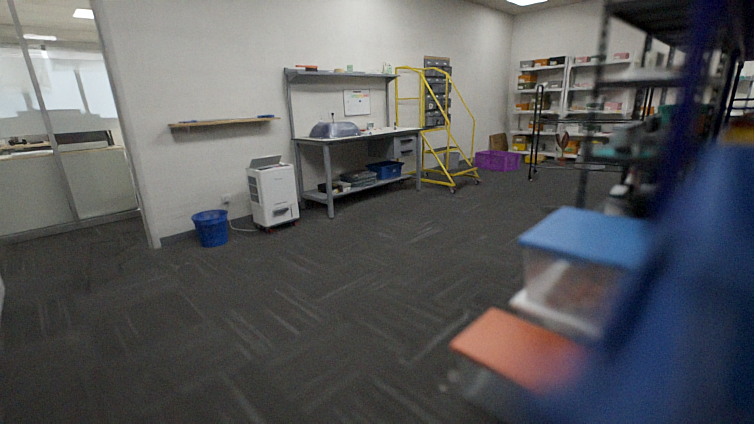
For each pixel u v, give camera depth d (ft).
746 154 1.809
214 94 10.245
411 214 11.987
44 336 6.194
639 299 1.682
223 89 10.395
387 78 14.776
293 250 9.417
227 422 4.384
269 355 5.524
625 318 1.545
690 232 0.766
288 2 11.313
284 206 10.721
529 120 21.186
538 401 0.673
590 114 5.450
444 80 17.836
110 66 8.441
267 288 7.529
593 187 14.534
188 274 8.286
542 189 14.514
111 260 9.209
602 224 5.062
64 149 11.512
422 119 16.800
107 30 8.270
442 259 8.577
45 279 8.298
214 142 10.491
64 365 5.470
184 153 9.969
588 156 5.604
